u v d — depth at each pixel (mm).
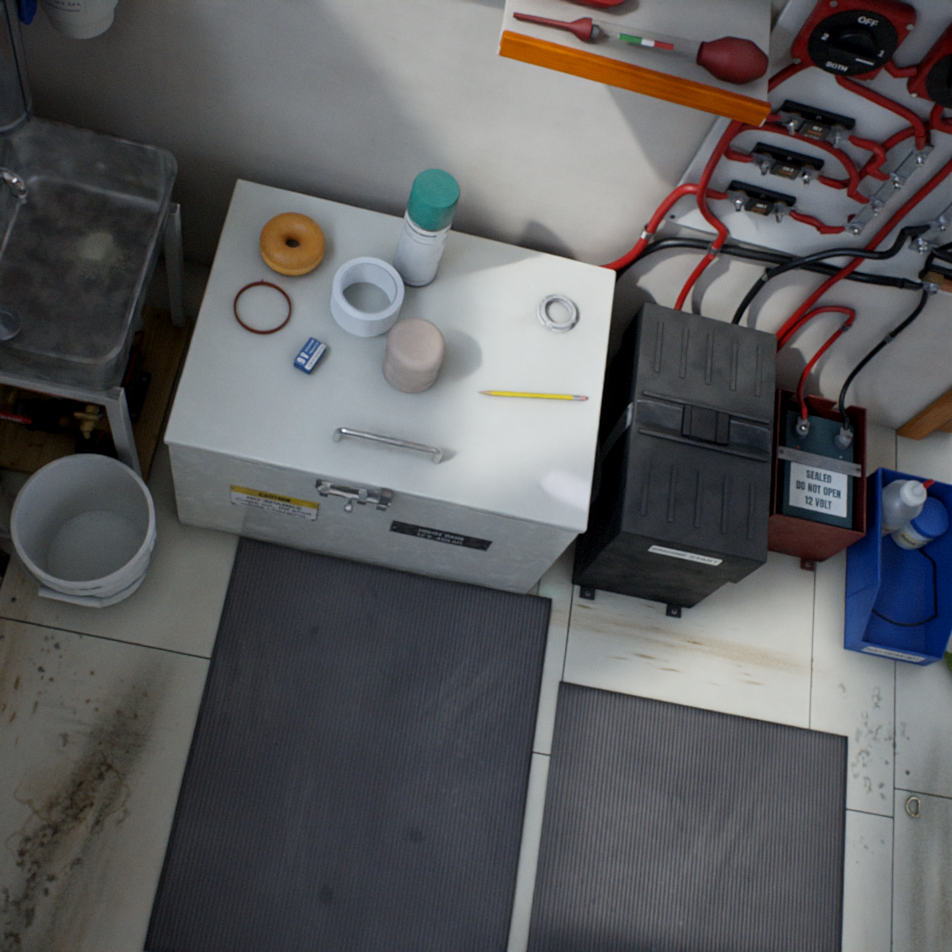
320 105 1557
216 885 1635
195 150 1689
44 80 1587
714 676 1908
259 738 1721
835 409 2125
